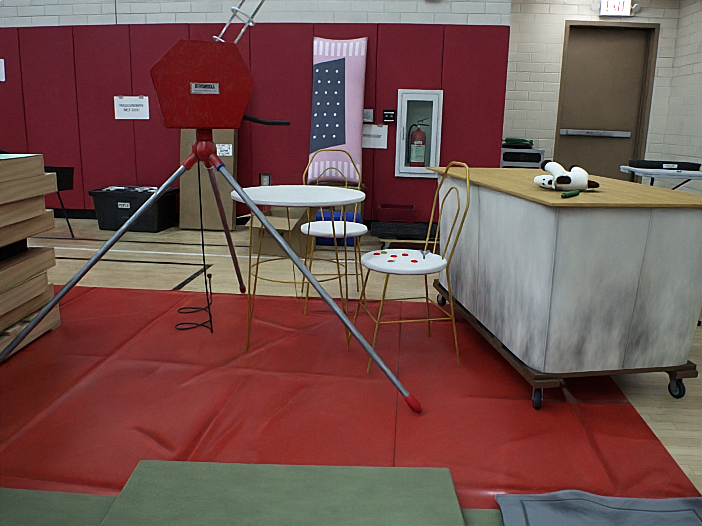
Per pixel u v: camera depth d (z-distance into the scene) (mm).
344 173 5125
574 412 2109
